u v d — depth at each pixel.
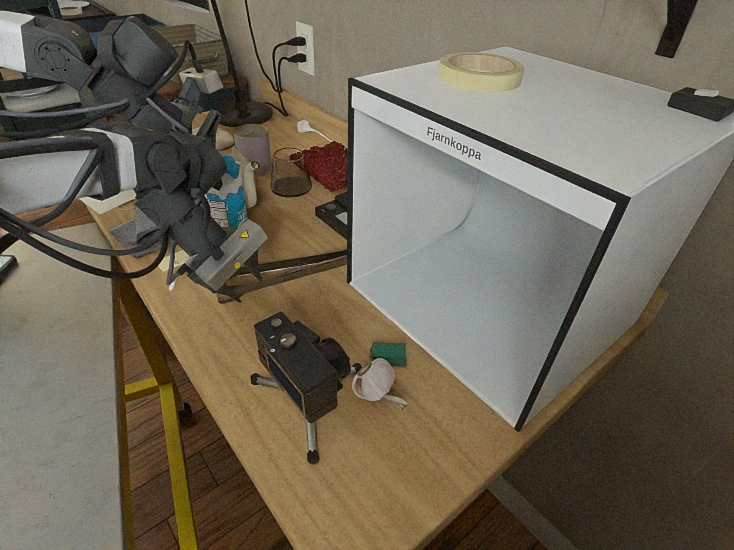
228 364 0.598
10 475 0.516
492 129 0.422
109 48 0.550
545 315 0.681
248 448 0.508
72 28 0.558
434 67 0.574
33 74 0.543
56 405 0.590
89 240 0.870
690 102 0.470
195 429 1.348
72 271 0.798
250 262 0.635
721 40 0.493
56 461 0.532
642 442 0.787
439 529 0.464
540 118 0.448
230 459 1.279
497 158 0.405
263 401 0.556
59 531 0.473
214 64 1.369
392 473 0.491
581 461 0.926
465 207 0.836
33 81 1.978
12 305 0.729
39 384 0.614
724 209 0.555
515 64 0.532
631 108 0.481
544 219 0.736
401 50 0.876
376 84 0.513
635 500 0.851
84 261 0.821
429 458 0.506
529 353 0.622
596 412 0.844
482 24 0.718
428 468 0.497
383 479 0.486
